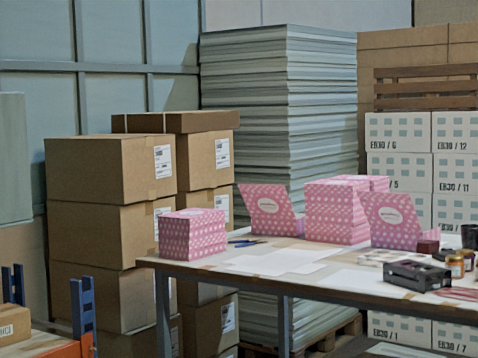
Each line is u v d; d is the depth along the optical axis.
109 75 3.407
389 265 2.208
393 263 2.225
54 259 3.086
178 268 2.558
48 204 3.069
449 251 2.532
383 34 4.509
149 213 2.945
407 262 2.235
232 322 3.460
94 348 2.566
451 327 4.003
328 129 3.938
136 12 3.537
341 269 2.412
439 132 3.920
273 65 3.625
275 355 4.062
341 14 5.300
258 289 2.415
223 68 3.817
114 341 2.919
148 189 2.917
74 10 3.198
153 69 3.623
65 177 2.976
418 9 6.320
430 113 3.946
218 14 4.089
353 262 2.510
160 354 2.731
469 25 4.188
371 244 2.758
